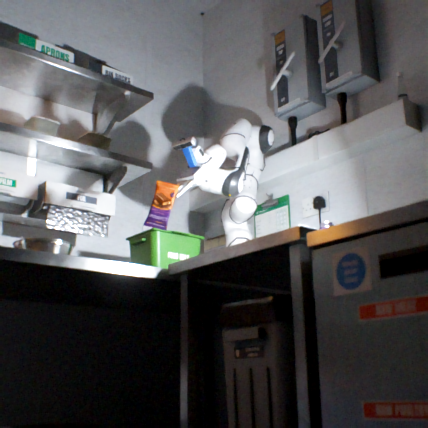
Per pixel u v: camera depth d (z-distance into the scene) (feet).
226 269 6.178
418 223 4.266
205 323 9.268
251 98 9.647
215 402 9.046
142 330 8.767
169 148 9.937
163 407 8.701
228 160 9.836
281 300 5.457
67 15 9.226
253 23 9.954
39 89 8.315
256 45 9.786
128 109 8.949
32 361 7.612
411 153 7.089
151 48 10.191
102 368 8.219
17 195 7.136
